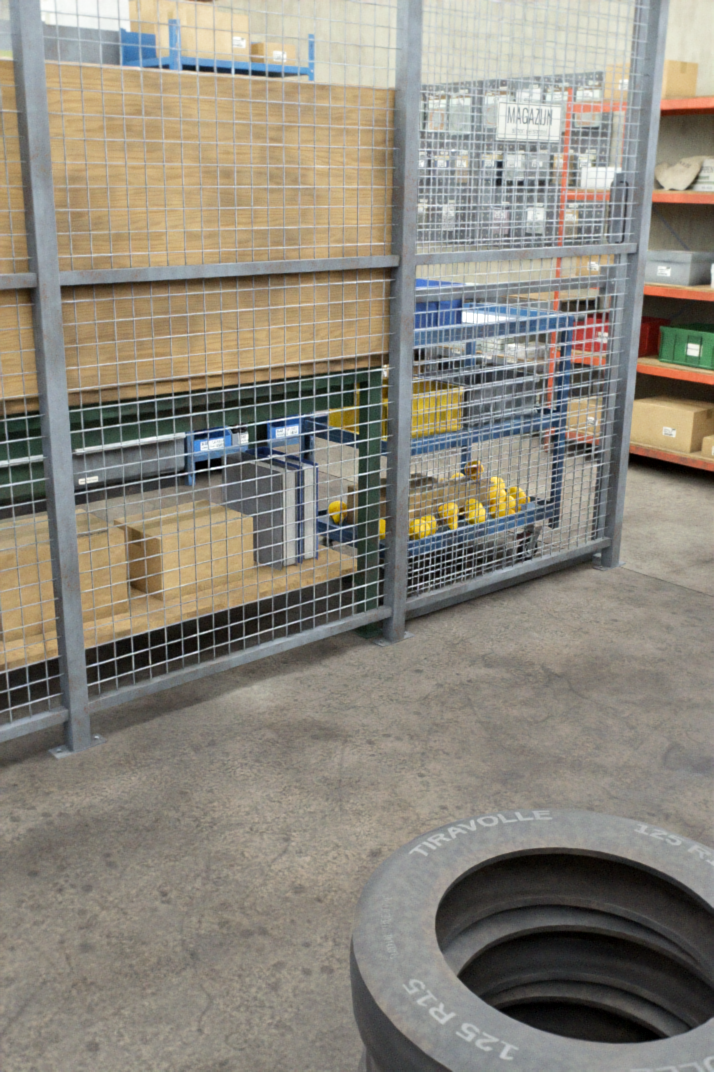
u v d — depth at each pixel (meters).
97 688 3.142
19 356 2.496
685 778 2.703
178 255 2.697
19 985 1.992
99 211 2.536
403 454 3.288
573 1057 1.185
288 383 3.078
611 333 3.843
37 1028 1.892
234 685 3.169
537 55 6.055
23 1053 1.838
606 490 4.166
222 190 2.732
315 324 3.022
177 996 1.969
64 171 2.460
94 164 2.501
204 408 2.995
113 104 2.496
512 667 3.304
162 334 2.721
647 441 5.432
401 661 3.337
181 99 2.602
